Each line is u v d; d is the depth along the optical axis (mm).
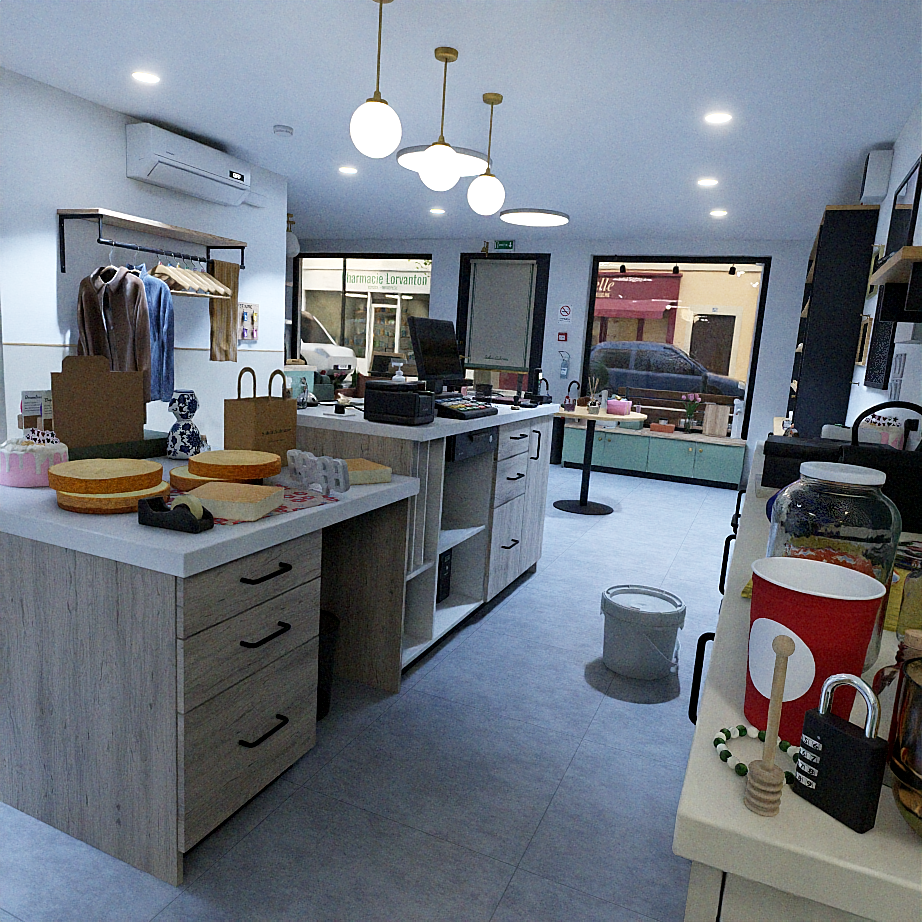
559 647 2765
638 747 2094
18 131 3326
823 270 3824
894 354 2614
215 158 4207
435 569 2474
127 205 3921
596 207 5455
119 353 3581
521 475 3051
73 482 1544
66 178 3574
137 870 1497
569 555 4023
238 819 1673
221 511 1547
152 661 1398
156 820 1456
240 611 1501
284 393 2162
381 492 1960
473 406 2634
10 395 3453
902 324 2099
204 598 1395
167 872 1464
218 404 4769
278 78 3137
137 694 1429
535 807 1789
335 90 3243
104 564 1418
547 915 1449
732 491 6358
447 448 2440
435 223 6670
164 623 1369
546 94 3117
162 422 4345
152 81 3276
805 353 3913
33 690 1570
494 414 2740
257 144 4269
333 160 4536
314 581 1745
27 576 1525
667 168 4200
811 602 466
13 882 1444
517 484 3130
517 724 2178
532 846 1648
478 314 7587
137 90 3425
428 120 3591
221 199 4409
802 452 1380
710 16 2313
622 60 2704
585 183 4706
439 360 2636
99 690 1476
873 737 399
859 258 3748
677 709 2337
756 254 6412
